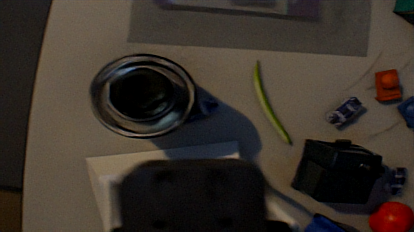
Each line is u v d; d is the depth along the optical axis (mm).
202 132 455
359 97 510
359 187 445
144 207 128
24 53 1192
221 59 457
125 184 129
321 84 494
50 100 406
